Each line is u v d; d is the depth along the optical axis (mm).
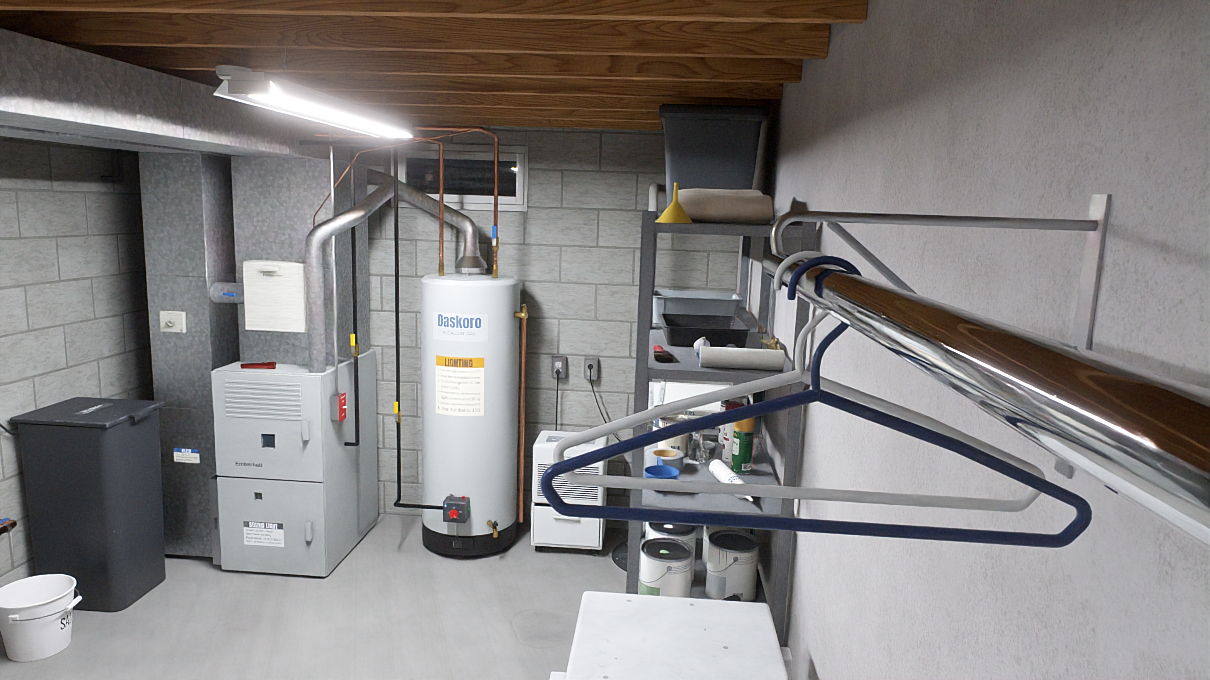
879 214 767
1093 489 746
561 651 3290
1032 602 853
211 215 3743
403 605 3622
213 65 2630
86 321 3787
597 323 4378
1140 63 703
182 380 3828
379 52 2579
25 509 3469
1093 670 732
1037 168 888
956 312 309
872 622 1446
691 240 4260
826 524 586
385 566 4003
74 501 3387
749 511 2227
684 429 581
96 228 3822
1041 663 828
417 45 2173
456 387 3936
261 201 3770
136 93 2433
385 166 4347
